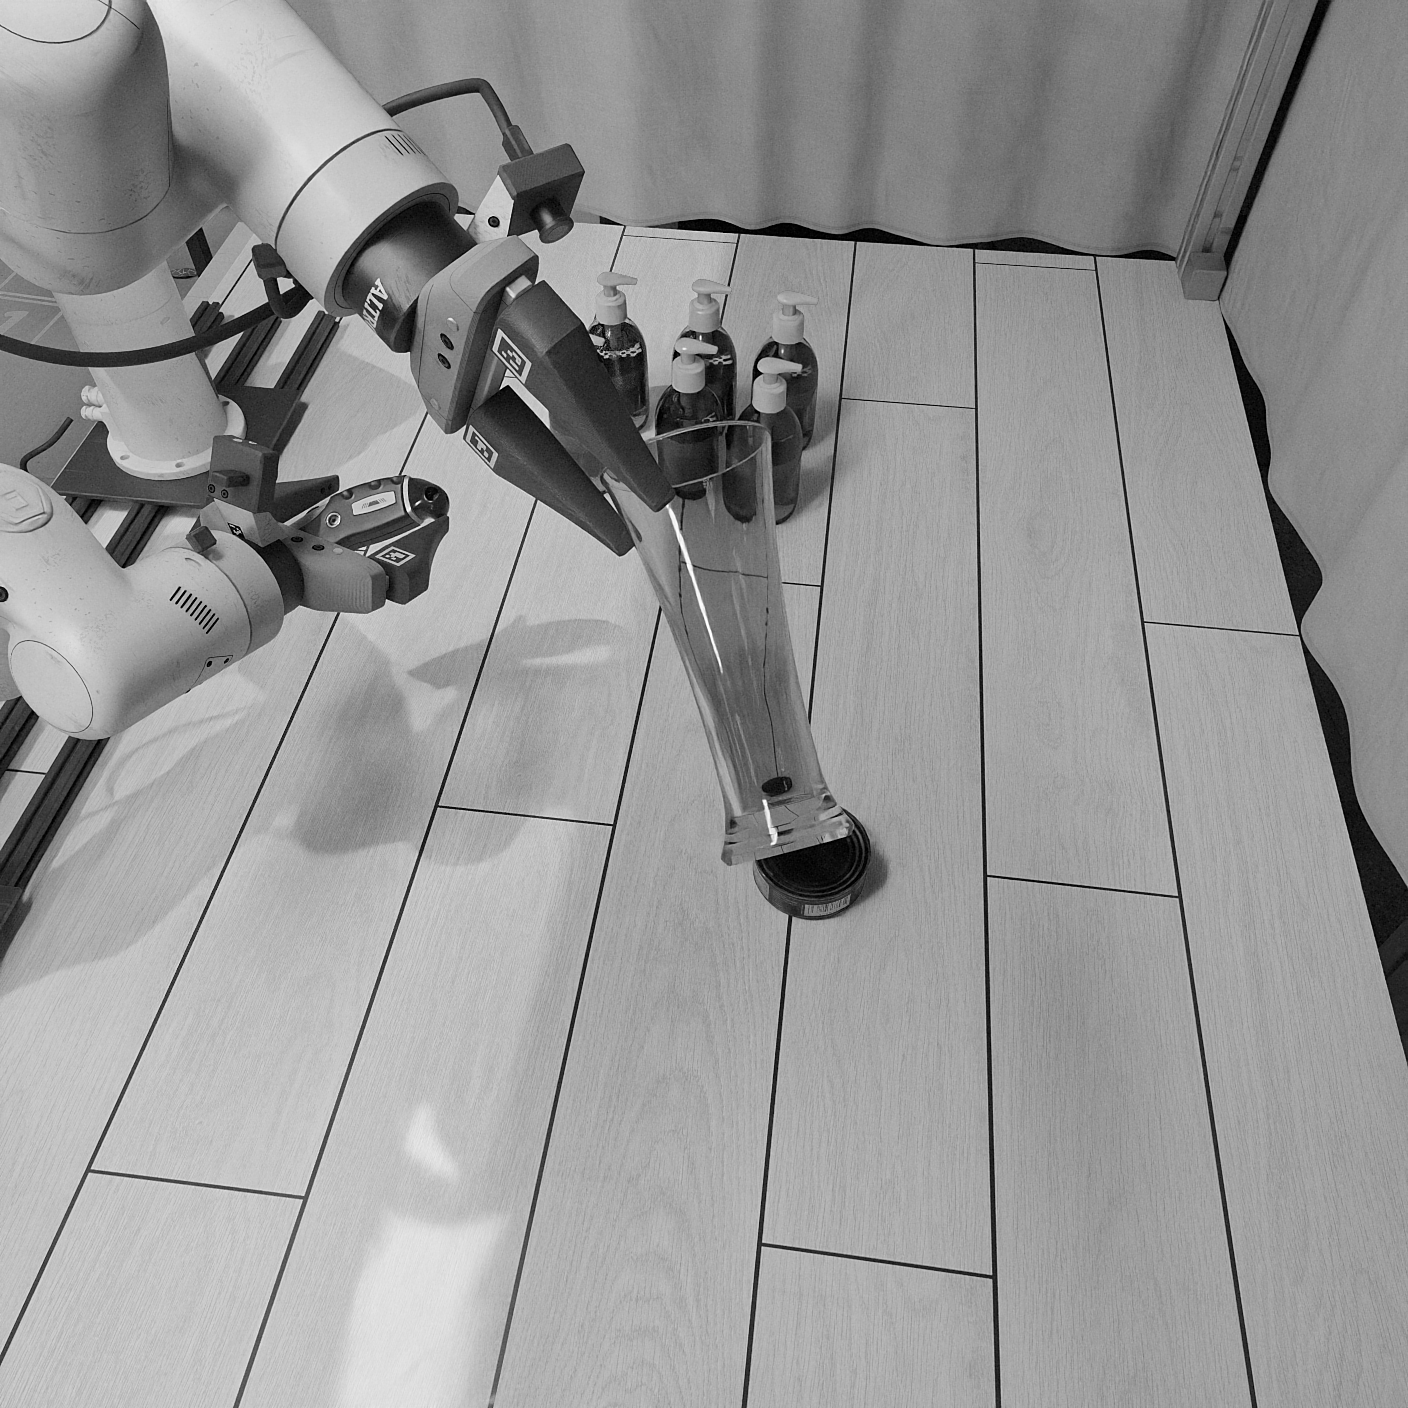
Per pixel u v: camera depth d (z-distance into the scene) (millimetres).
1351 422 1034
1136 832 919
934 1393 683
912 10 1277
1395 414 977
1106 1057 806
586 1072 799
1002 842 913
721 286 1099
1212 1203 748
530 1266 724
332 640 1044
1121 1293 715
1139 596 1077
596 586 1085
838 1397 681
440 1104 786
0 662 662
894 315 1354
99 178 438
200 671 676
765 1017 824
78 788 940
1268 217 1249
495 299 460
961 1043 812
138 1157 766
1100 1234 736
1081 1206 746
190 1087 794
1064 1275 721
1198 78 1287
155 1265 726
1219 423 1231
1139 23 1248
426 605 1070
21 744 970
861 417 1239
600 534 550
